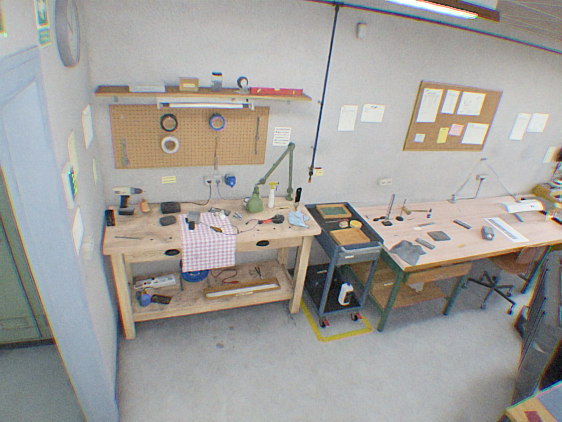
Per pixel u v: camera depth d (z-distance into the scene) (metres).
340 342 2.830
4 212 1.865
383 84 2.787
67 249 1.368
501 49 2.974
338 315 3.094
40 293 1.439
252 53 2.351
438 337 2.969
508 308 3.378
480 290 3.592
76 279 1.454
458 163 3.511
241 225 2.532
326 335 2.881
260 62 2.399
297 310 3.063
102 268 2.202
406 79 2.829
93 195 2.074
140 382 2.319
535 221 3.466
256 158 2.738
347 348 2.783
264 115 2.582
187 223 2.459
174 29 2.123
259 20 2.255
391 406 2.364
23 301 2.180
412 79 2.847
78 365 1.693
